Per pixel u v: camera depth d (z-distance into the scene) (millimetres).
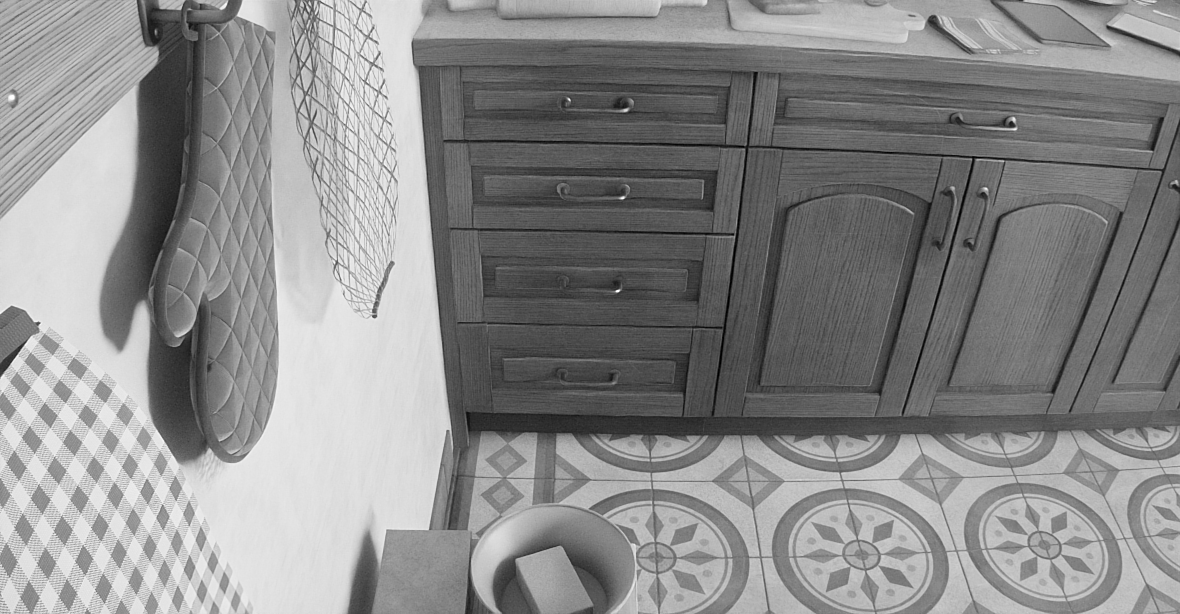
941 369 1734
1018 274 1602
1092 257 1576
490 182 1517
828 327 1680
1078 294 1626
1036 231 1547
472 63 1363
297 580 826
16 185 362
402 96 1300
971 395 1776
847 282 1620
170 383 562
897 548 1673
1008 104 1416
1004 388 1777
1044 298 1633
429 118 1467
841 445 1913
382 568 1056
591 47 1346
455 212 1548
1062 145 1443
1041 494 1774
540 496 1792
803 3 1417
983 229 1503
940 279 1610
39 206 404
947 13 1544
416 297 1459
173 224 494
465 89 1430
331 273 955
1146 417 1912
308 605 859
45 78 379
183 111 571
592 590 1064
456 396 1815
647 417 1912
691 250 1584
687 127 1449
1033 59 1366
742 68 1359
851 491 1801
